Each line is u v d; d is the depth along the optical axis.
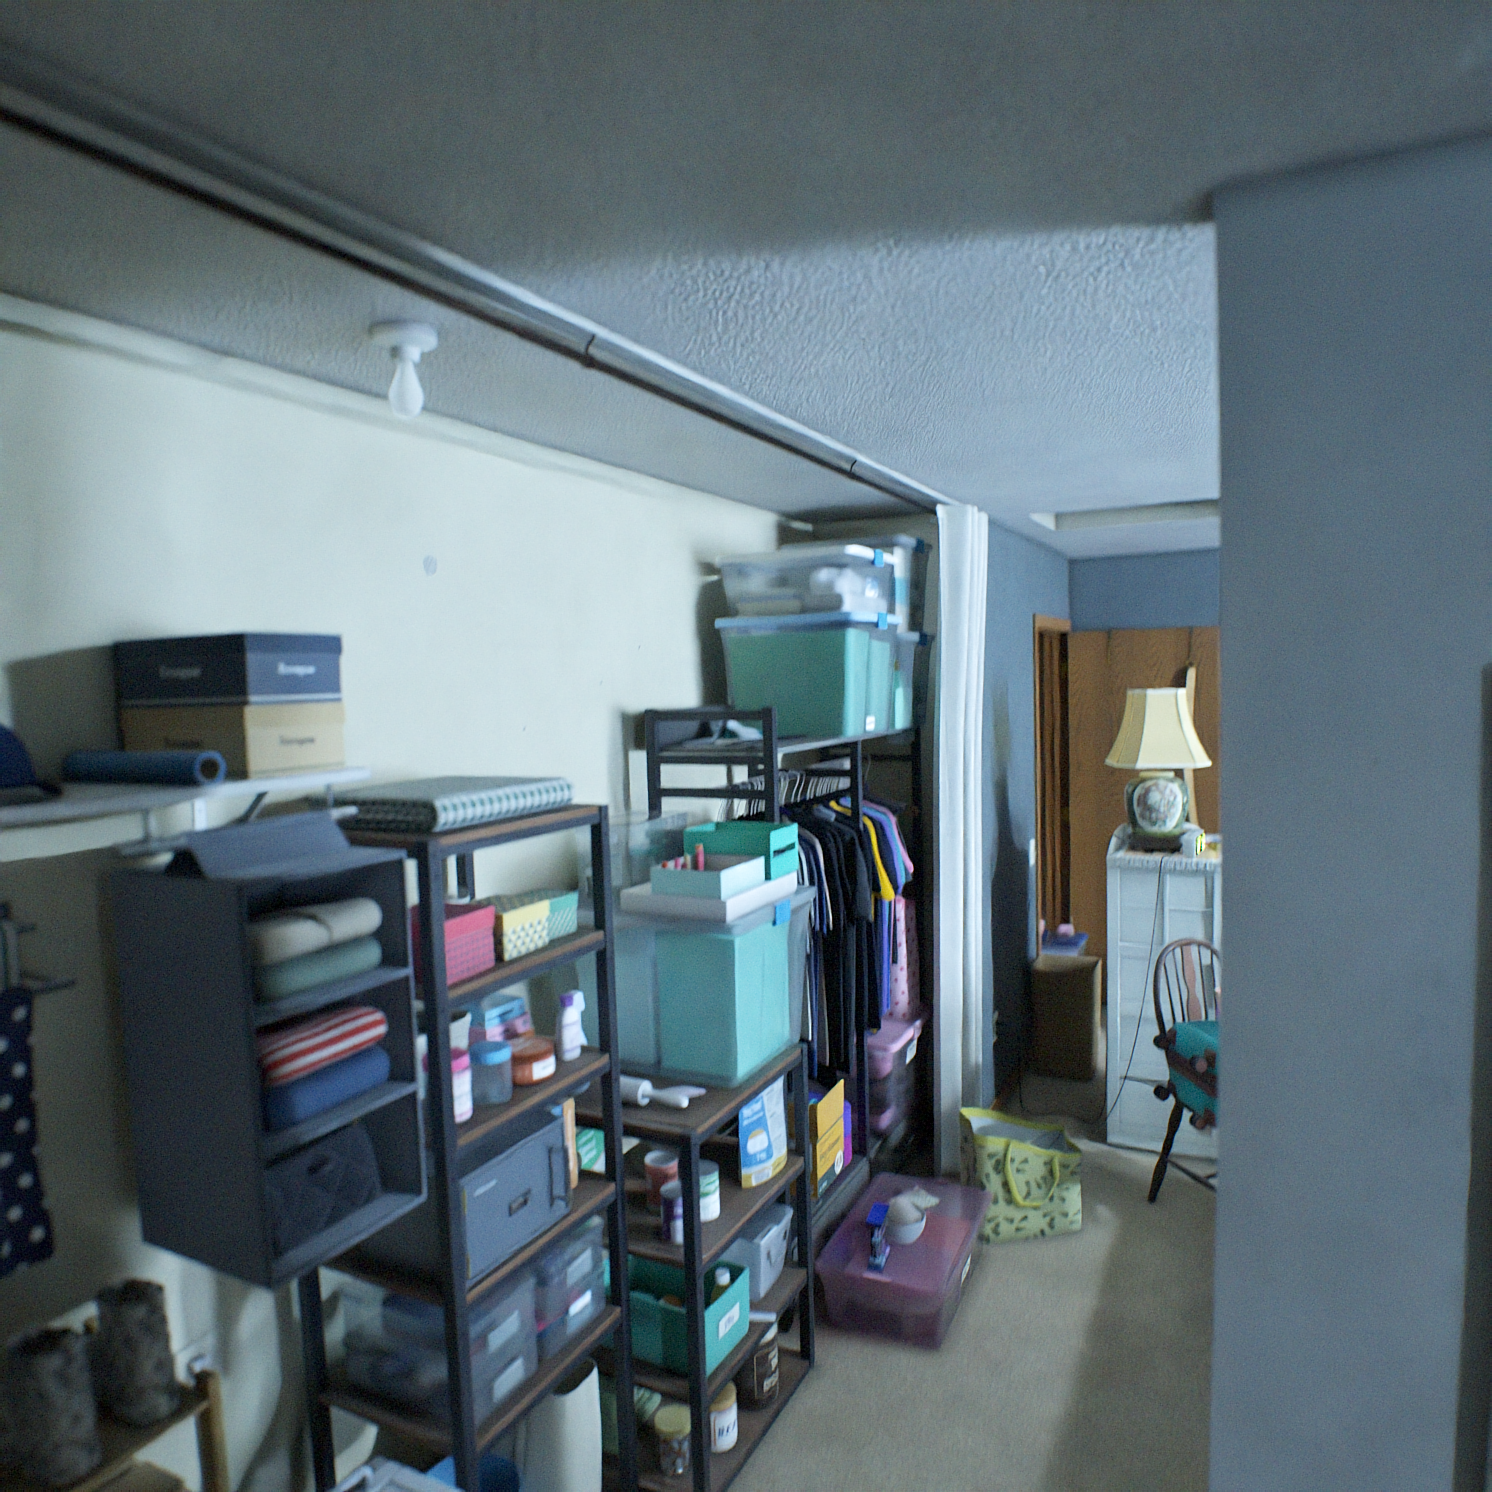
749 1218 2.420
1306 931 1.336
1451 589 1.237
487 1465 2.092
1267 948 1.359
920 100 1.105
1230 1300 1.409
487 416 2.366
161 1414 1.399
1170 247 1.511
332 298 1.614
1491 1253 1.263
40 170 1.171
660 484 3.174
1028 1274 3.147
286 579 1.976
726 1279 2.399
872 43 1.000
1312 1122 1.348
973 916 3.777
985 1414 2.543
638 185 1.282
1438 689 1.251
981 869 4.072
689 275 1.578
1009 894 4.496
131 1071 1.545
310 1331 1.937
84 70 0.985
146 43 0.949
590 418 2.417
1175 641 5.394
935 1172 3.742
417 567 2.281
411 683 2.267
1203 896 3.788
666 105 1.101
